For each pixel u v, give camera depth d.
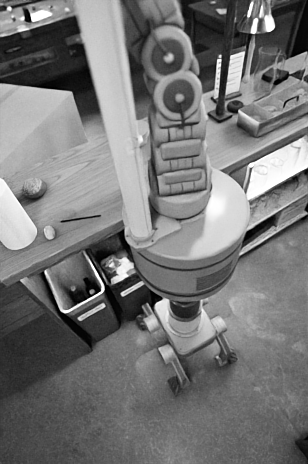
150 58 0.492
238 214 0.740
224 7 3.212
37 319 1.976
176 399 1.625
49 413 1.634
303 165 1.632
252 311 1.888
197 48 4.292
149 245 0.698
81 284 1.881
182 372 1.460
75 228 1.041
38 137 1.763
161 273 0.763
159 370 1.723
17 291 2.117
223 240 0.697
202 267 0.711
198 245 0.694
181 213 0.720
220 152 1.222
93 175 1.202
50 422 1.607
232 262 0.794
